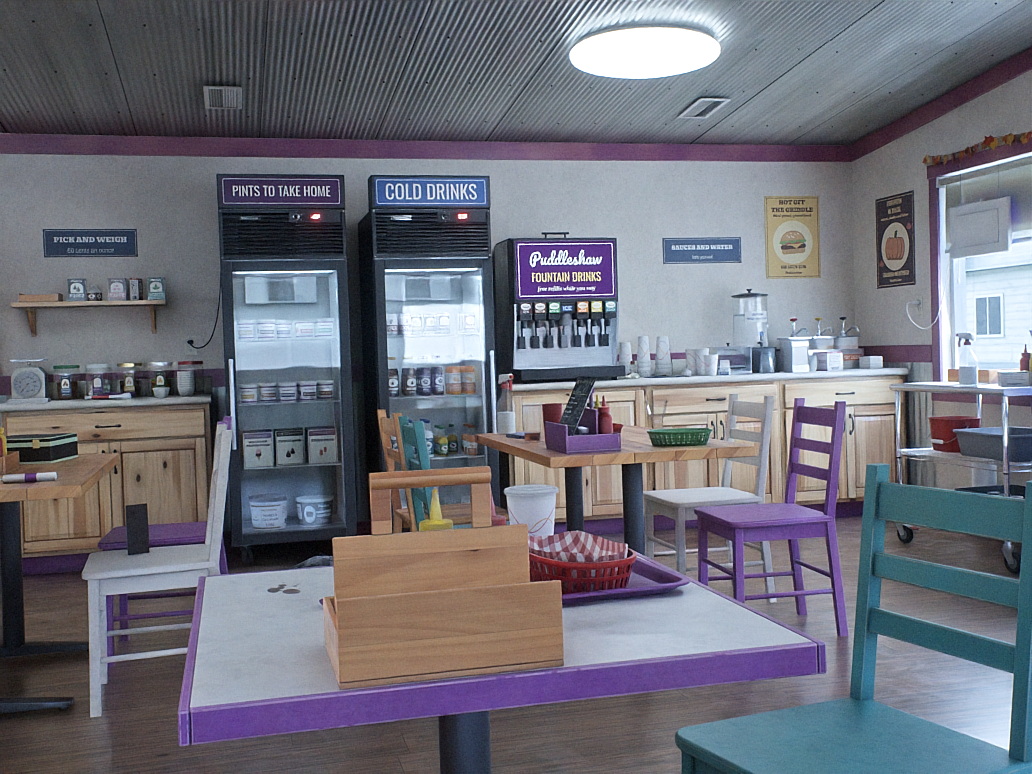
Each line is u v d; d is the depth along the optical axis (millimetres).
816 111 6771
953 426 5877
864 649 2055
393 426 4472
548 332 6668
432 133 6759
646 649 1368
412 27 5126
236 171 6626
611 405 6549
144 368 6521
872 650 2063
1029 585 1759
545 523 1868
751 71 5983
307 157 6709
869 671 2060
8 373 6347
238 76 5627
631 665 1314
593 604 1615
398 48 5378
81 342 6436
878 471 2066
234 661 1379
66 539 5975
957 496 1909
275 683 1280
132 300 6310
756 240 7444
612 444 3942
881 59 5926
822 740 1855
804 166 7518
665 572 1743
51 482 3545
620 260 7216
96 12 4775
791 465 4537
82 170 6422
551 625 1302
